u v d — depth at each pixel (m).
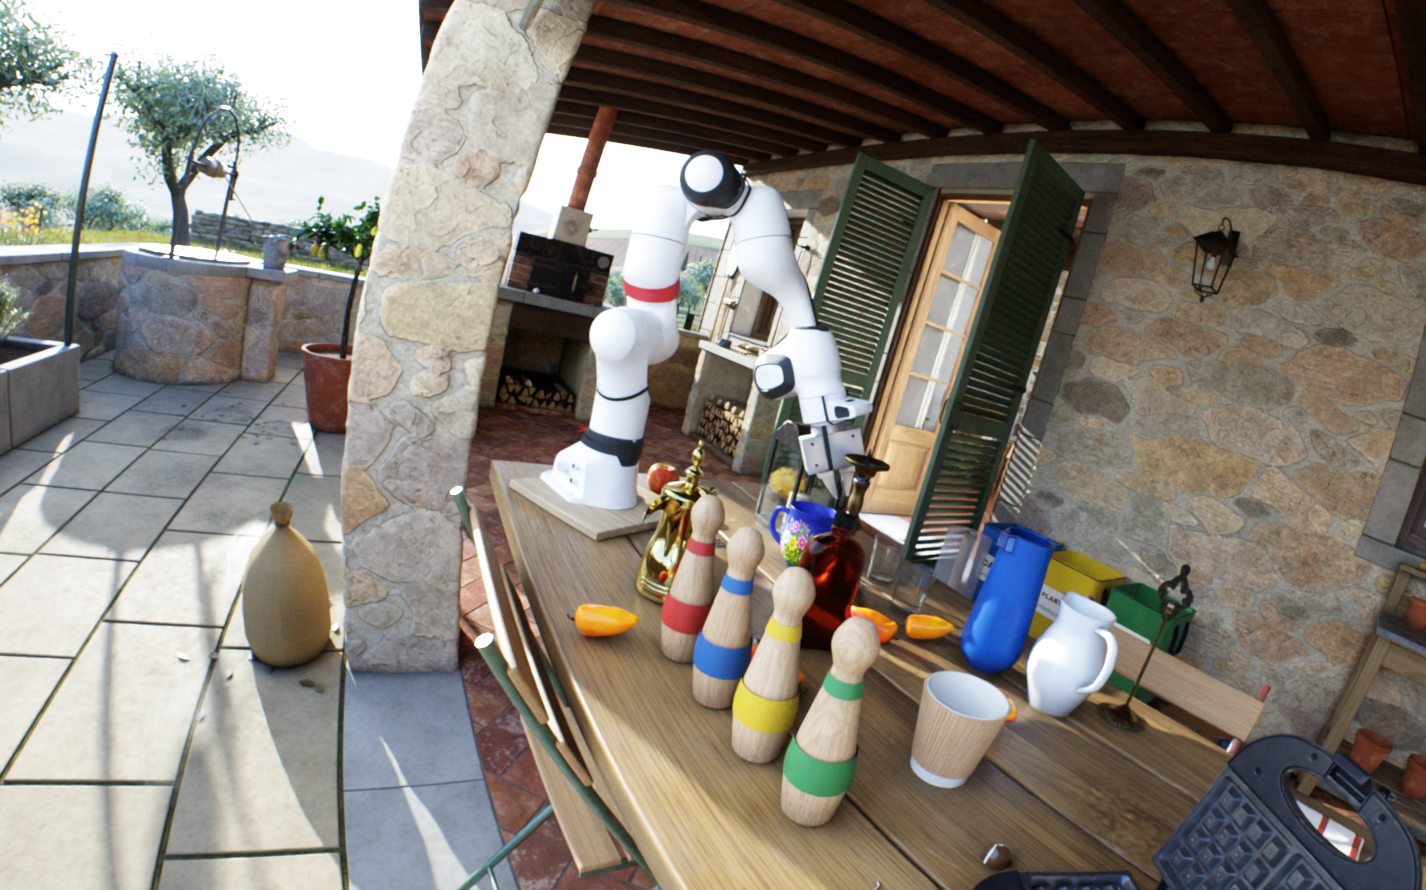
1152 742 0.866
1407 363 2.158
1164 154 2.998
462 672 1.441
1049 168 2.936
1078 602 0.932
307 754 0.888
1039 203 3.010
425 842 0.884
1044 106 3.267
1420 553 2.185
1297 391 2.515
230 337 2.377
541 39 1.072
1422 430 2.104
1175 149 2.890
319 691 1.067
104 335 1.804
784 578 0.559
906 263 4.205
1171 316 2.976
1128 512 3.078
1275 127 2.571
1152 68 2.173
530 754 1.278
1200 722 2.565
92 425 1.264
